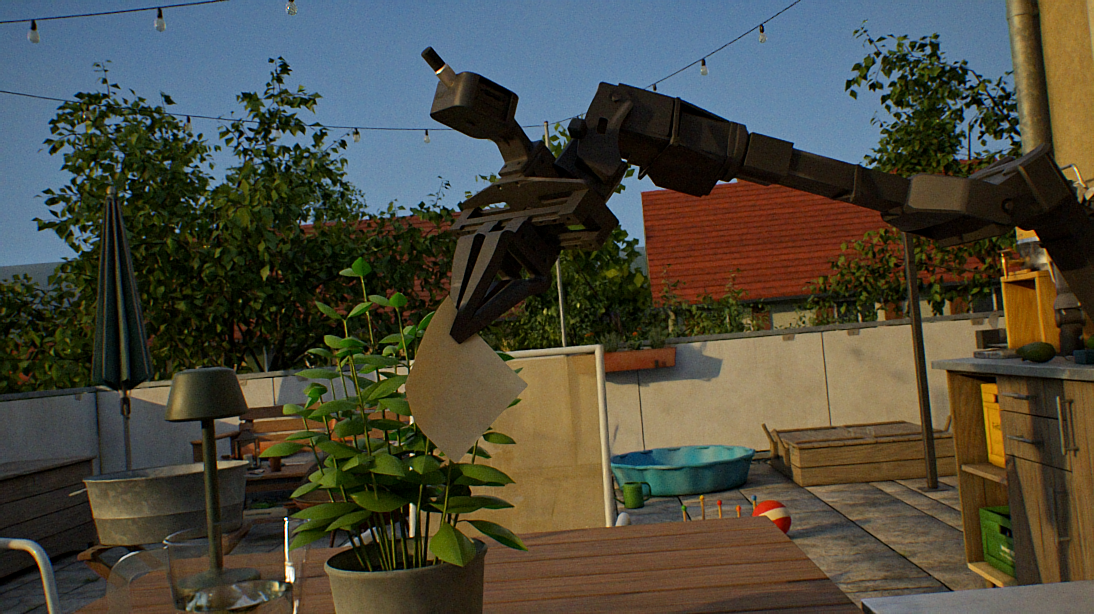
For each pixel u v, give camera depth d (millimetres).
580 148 672
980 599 943
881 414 7252
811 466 6002
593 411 2308
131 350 6816
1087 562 2518
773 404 7296
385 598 749
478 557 787
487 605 1078
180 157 12602
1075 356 2621
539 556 1308
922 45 14841
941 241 777
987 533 3356
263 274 10338
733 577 1110
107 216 6847
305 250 13304
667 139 695
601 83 704
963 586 3539
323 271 13905
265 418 7189
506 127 636
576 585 1134
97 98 14766
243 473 3293
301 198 12993
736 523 1420
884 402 7255
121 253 6877
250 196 11715
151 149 15806
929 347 7256
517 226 636
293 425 7147
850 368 7279
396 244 13395
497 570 1245
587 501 2245
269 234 10348
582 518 2234
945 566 3837
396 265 13818
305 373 805
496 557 1324
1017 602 923
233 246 10435
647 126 696
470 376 637
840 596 997
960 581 3607
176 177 12665
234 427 7495
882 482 5934
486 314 635
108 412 7550
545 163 664
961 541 4235
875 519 4850
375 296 827
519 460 2301
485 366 637
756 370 7313
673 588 1084
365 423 763
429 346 615
